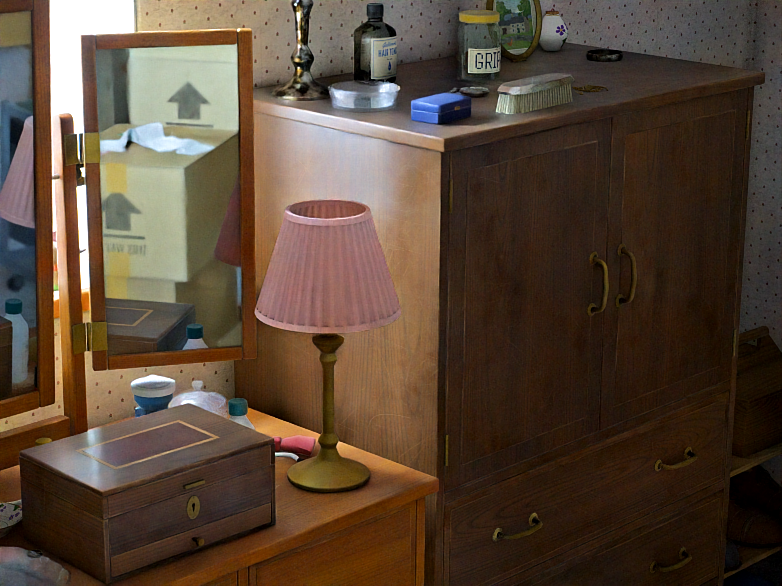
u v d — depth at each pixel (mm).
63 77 2991
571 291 2945
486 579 2941
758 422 3802
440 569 2855
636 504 3197
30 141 2601
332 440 2694
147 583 2379
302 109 2840
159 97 2667
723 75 3145
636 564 3235
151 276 2737
